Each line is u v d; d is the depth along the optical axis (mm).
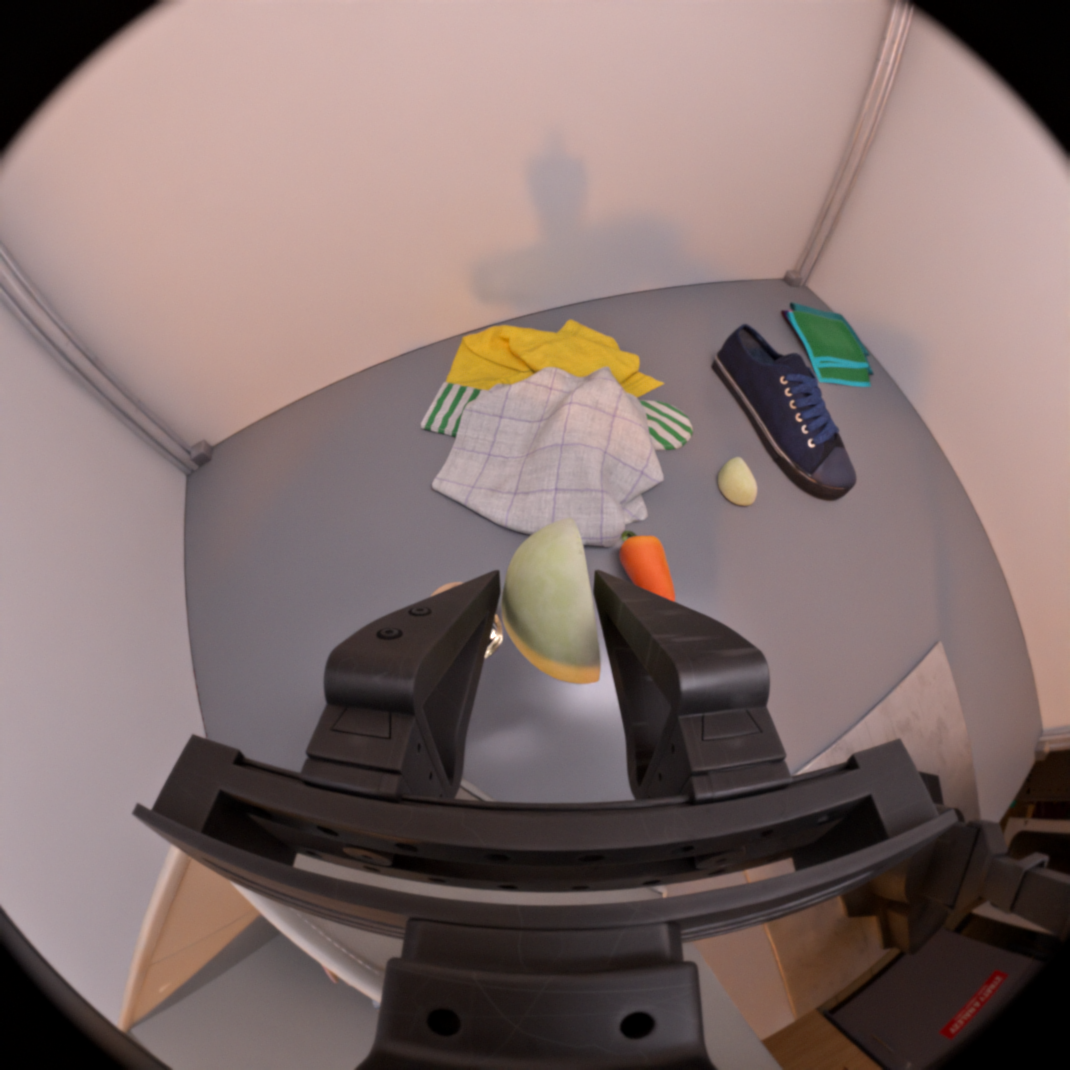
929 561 419
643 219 459
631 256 522
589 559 436
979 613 384
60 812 117
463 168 323
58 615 200
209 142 162
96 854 129
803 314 548
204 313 332
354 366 533
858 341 538
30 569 173
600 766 362
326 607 423
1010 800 257
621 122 303
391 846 54
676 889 308
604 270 536
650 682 109
